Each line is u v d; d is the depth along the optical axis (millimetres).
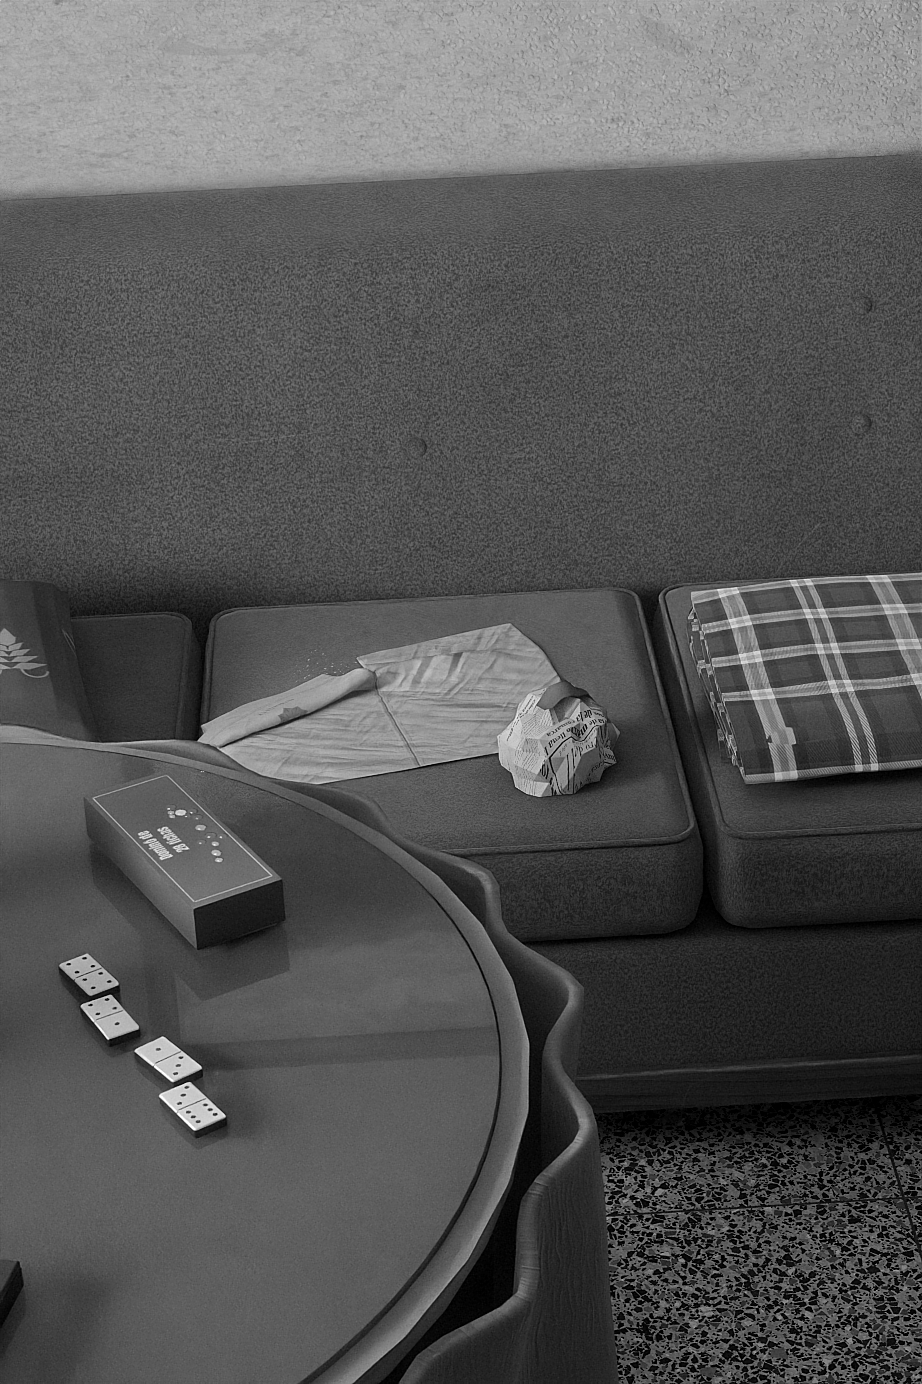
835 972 2724
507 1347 1595
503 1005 1836
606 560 3190
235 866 1924
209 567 3172
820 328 3098
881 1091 2782
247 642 3035
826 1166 2849
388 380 3099
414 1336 1567
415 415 3115
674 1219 2782
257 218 3055
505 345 3090
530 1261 1622
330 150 3145
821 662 2798
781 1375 2571
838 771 2661
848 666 2790
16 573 3164
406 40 3089
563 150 3159
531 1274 1613
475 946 1902
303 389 3098
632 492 3161
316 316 3068
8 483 3124
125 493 3134
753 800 2682
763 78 3130
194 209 3060
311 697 2875
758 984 2727
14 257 3035
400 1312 1564
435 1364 1546
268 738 2829
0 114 3107
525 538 3176
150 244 3041
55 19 3059
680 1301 2670
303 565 3176
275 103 3116
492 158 3159
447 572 3187
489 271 3057
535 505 3162
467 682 2924
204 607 3190
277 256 3042
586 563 3191
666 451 3144
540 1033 1921
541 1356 1740
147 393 3092
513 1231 2023
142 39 3074
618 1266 2720
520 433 3129
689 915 2681
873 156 3107
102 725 2873
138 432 3108
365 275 3053
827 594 2941
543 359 3098
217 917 1890
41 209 3062
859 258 3070
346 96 3116
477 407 3115
